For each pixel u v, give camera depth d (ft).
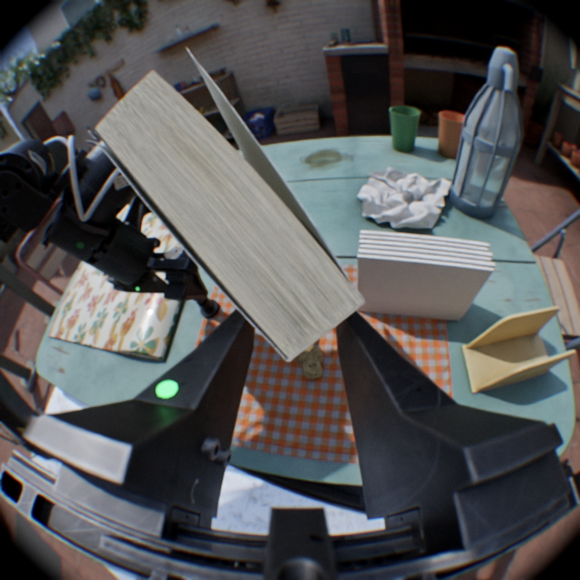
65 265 6.839
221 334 0.245
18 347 5.225
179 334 1.248
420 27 4.446
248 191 0.220
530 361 0.773
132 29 4.954
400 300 0.962
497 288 1.010
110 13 4.116
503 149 0.859
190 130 0.212
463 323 0.970
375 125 6.195
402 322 1.042
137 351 1.153
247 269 0.230
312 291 0.231
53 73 5.603
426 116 6.246
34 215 0.412
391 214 1.315
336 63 4.836
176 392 0.173
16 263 9.392
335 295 0.243
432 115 6.158
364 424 0.228
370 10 4.515
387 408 0.181
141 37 5.380
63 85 6.335
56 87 6.168
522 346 0.819
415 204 1.329
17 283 4.084
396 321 1.051
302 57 6.364
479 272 0.703
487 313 0.962
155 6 4.373
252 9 4.896
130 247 0.719
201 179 0.220
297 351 0.239
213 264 0.230
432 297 0.889
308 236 0.224
